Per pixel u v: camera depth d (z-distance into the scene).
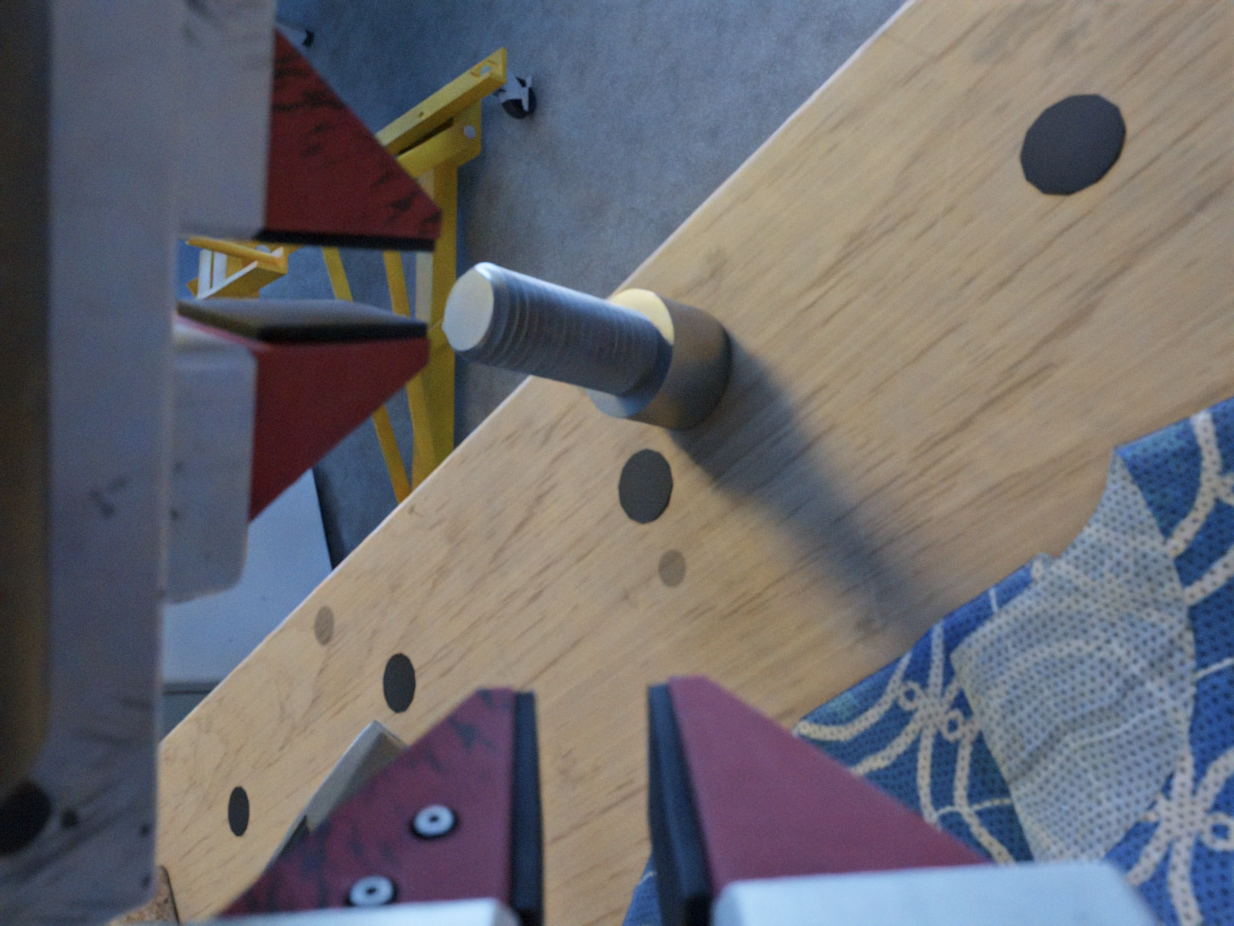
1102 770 0.163
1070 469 0.179
